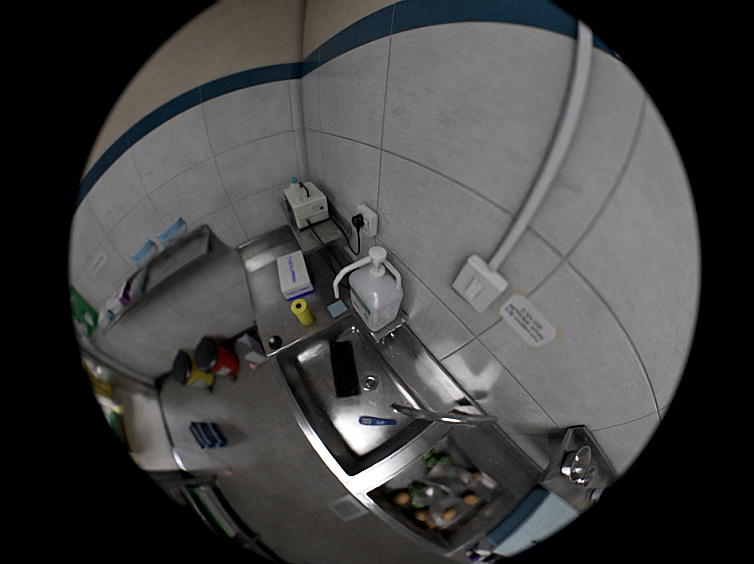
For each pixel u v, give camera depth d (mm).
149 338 600
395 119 310
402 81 237
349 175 582
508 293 287
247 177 737
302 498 555
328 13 172
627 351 86
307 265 1052
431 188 336
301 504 503
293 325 799
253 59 304
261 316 802
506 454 413
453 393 611
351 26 188
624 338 95
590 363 154
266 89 470
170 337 794
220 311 1112
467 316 407
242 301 1228
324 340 892
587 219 130
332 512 501
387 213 503
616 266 106
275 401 1139
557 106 92
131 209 271
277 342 719
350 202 669
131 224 301
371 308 518
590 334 155
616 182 76
